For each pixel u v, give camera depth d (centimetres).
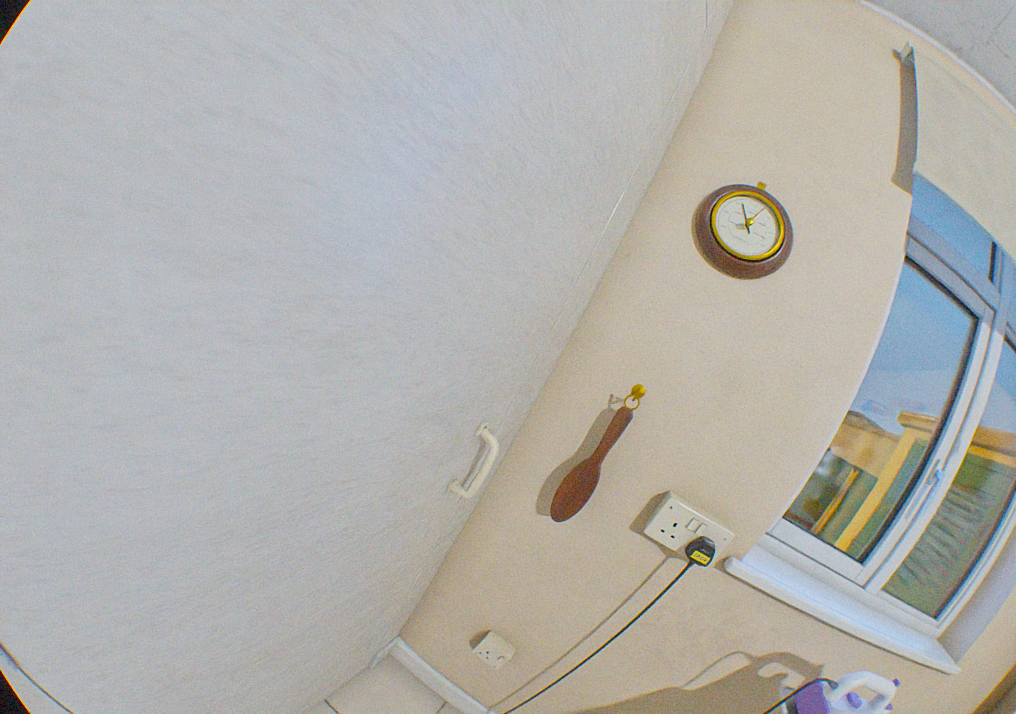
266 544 19.0
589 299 58.6
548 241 34.2
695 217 51.9
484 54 14.5
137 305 7.4
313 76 8.9
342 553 29.7
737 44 45.3
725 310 50.0
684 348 52.8
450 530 61.3
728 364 49.7
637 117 35.6
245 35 5.7
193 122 6.2
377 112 12.3
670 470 53.0
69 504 5.1
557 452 61.4
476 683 68.1
